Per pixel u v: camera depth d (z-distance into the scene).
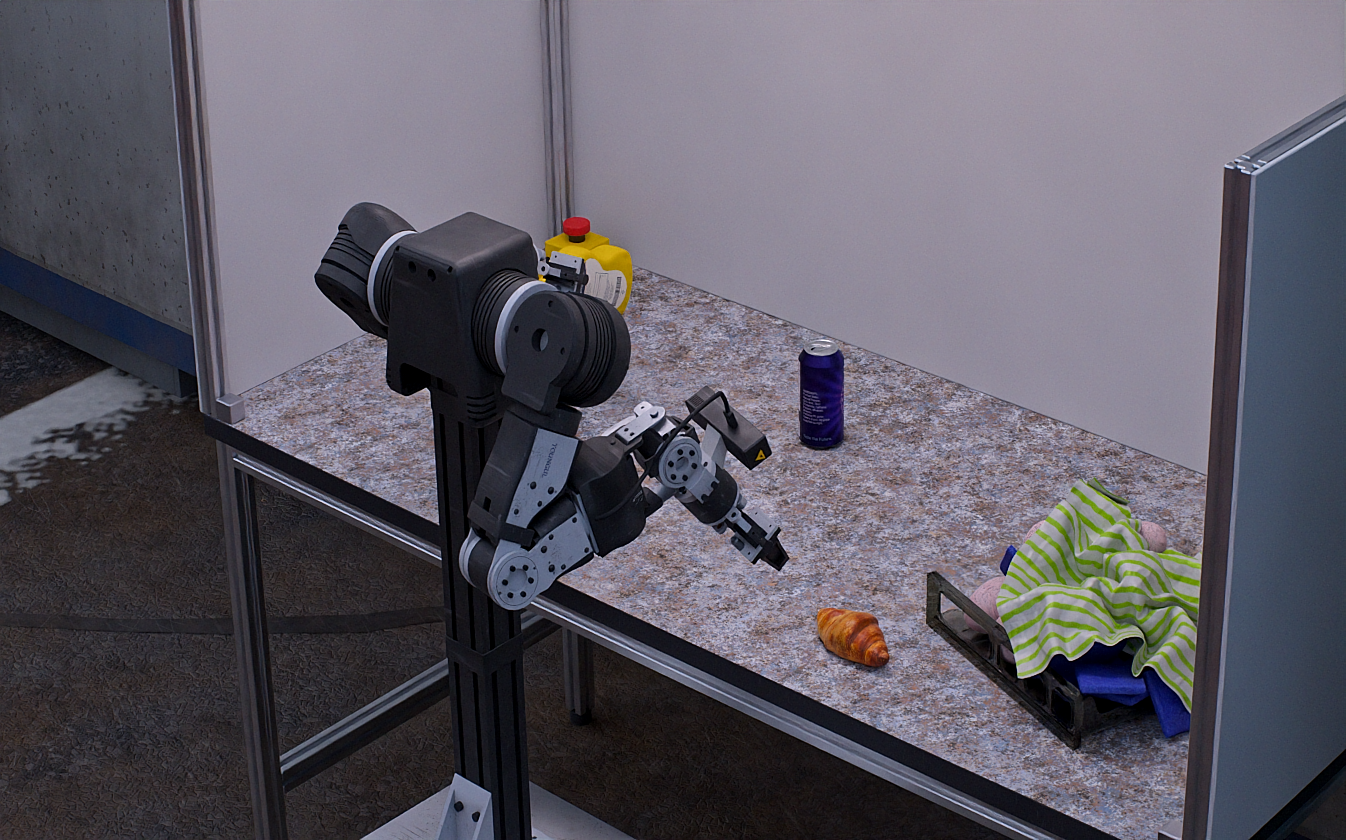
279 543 5.083
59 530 5.141
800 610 3.318
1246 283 2.576
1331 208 2.667
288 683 4.670
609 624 3.351
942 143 3.710
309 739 4.105
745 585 3.371
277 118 3.773
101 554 5.060
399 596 4.911
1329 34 3.248
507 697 3.167
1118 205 3.543
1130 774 2.999
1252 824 2.881
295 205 3.839
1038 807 2.963
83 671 4.711
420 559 5.022
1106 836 2.909
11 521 5.174
